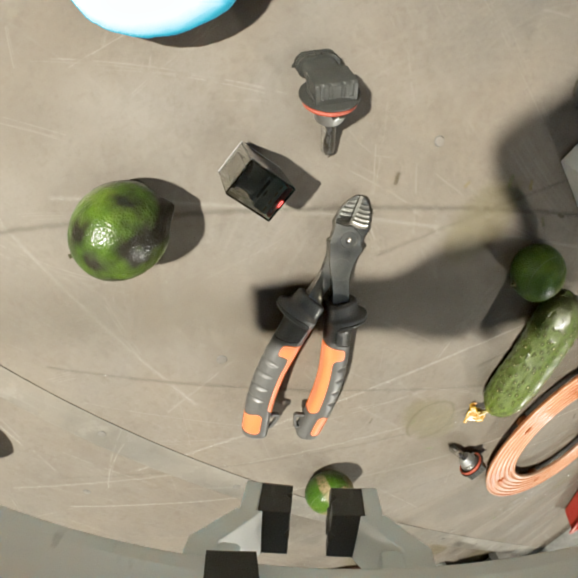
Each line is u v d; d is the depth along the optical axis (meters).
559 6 0.234
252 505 0.121
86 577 0.074
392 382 0.380
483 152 0.284
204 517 0.434
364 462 0.437
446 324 0.359
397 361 0.368
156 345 0.307
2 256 0.248
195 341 0.312
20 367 0.291
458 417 0.436
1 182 0.225
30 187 0.232
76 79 0.208
